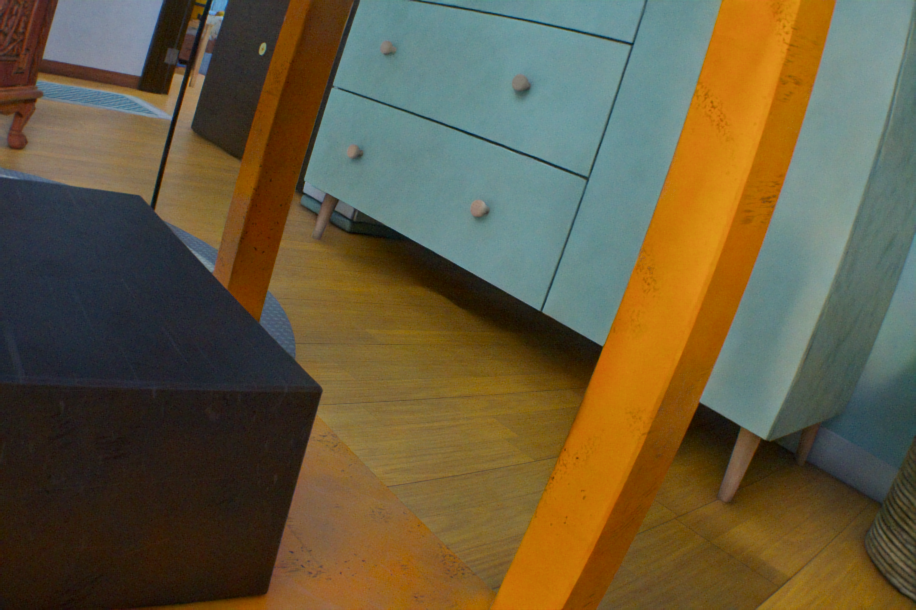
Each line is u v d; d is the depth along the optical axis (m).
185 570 0.260
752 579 0.872
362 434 0.963
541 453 1.082
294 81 0.516
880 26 0.885
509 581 0.320
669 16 1.149
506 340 1.582
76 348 0.227
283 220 0.557
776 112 0.249
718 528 0.998
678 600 0.784
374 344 1.303
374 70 1.686
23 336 0.220
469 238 1.451
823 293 0.958
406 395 1.134
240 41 2.796
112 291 0.283
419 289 1.754
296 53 0.508
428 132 1.547
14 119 1.779
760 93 0.247
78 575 0.231
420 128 1.565
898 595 0.909
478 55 1.456
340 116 1.767
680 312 0.269
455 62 1.501
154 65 4.072
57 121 2.385
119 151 2.201
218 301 0.314
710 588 0.826
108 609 0.244
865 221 0.961
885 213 1.034
